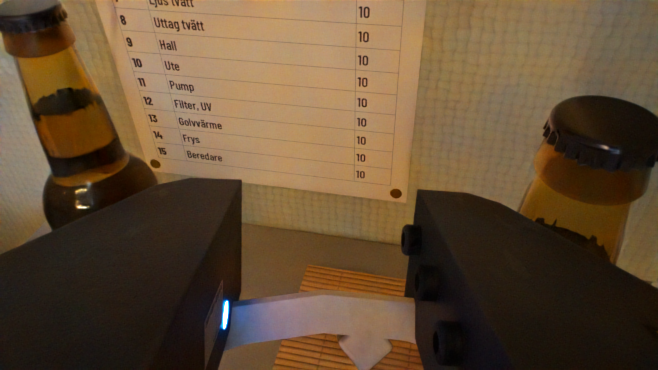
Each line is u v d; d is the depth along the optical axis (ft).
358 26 0.978
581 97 0.453
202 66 1.112
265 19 1.011
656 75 0.927
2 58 1.238
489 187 1.161
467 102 1.040
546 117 1.024
